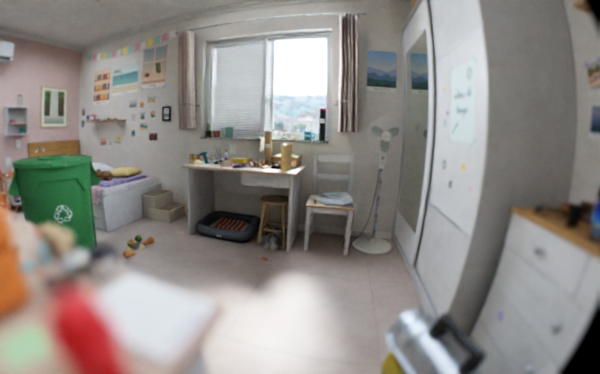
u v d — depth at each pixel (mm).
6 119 2298
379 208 2376
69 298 183
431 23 1373
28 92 2669
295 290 1566
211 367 912
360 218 2448
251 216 2685
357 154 2387
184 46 2606
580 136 586
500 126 762
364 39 2216
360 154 2378
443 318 647
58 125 3244
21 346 211
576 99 592
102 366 178
